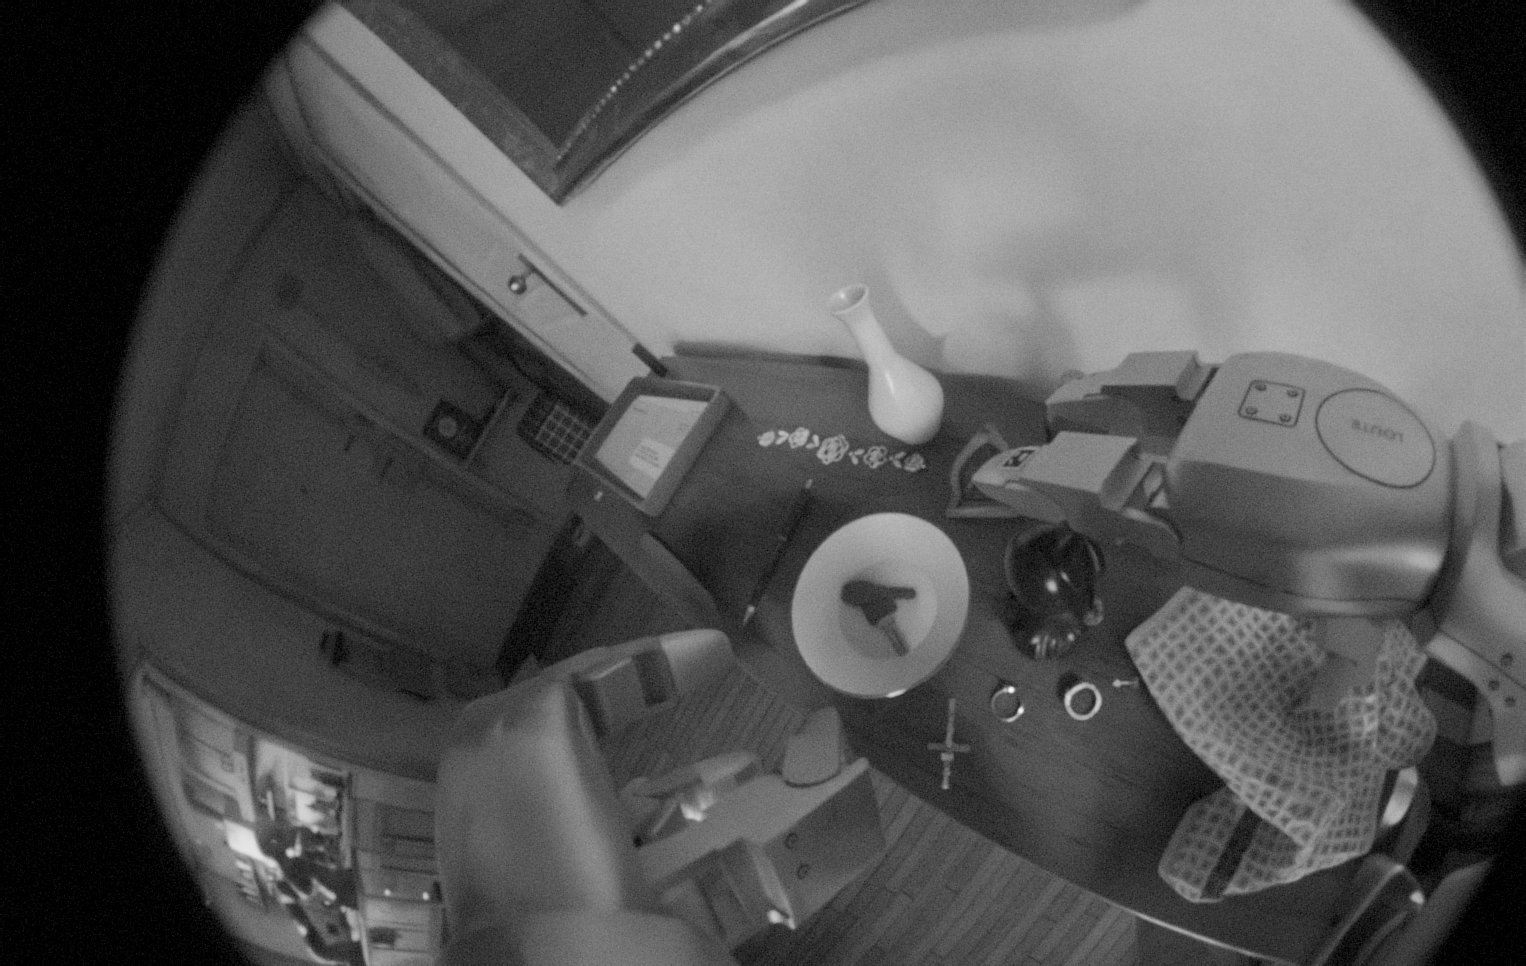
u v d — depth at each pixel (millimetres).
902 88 153
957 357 360
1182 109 88
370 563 1418
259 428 737
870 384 316
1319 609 61
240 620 601
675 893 57
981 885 753
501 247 588
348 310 988
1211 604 190
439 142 284
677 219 348
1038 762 219
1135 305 207
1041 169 164
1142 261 177
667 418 552
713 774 154
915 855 853
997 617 270
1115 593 239
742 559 394
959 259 257
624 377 1101
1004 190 189
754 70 167
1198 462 84
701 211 325
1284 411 72
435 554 1723
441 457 1626
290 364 809
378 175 407
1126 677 215
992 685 252
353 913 747
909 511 335
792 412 451
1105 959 527
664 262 437
